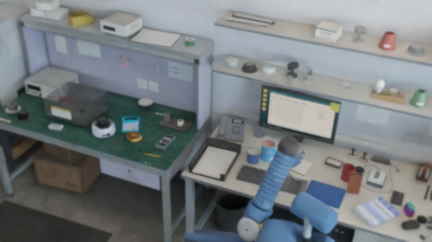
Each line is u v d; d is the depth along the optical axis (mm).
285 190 3130
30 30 3914
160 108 3897
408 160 3426
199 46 3454
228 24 3177
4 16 3872
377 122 3374
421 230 2892
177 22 3591
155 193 4203
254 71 3352
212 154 3426
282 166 2467
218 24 3183
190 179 3236
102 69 4009
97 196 4150
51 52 4131
